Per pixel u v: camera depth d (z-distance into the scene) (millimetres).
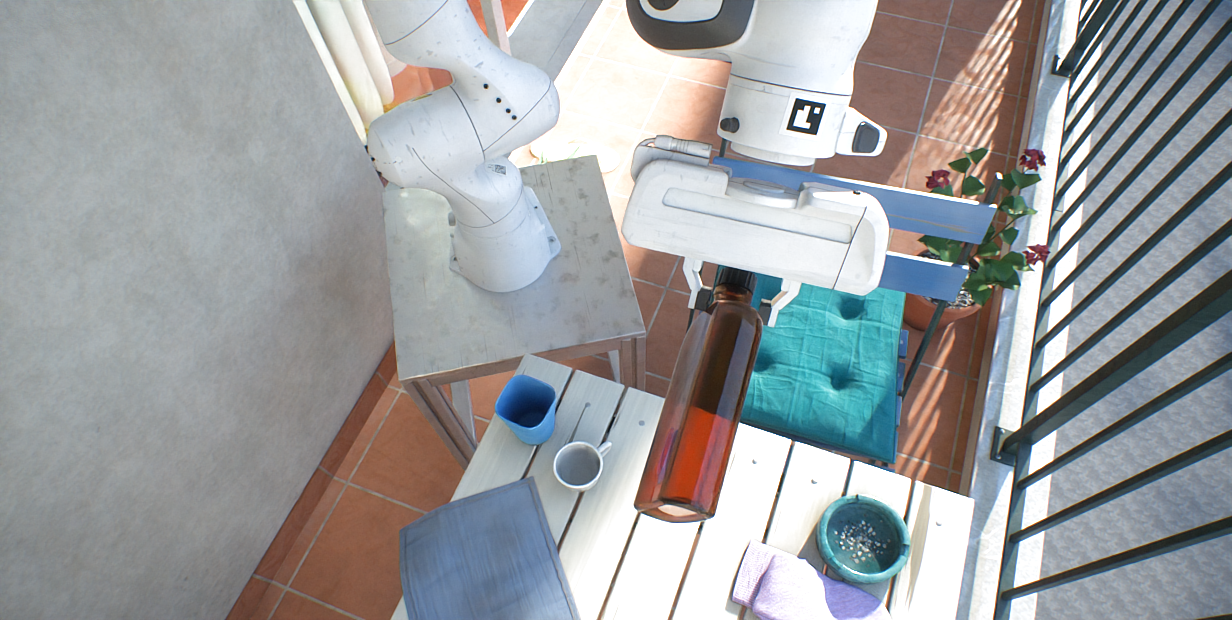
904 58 2314
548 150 2159
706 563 904
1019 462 1482
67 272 923
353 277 1536
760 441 978
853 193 578
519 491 954
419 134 929
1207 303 1005
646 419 998
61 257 909
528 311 1231
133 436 1109
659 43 562
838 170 2104
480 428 1754
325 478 1671
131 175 965
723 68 2317
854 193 577
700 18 525
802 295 1319
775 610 846
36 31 799
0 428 904
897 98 2232
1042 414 1430
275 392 1408
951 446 1698
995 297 1866
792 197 570
